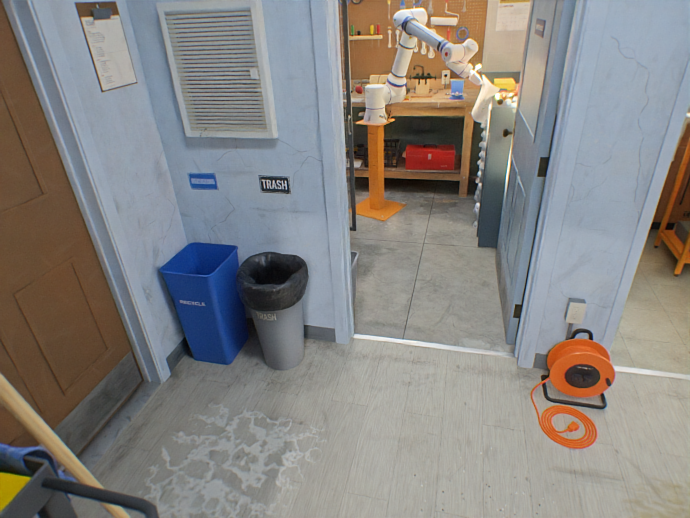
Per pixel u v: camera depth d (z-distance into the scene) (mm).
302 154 2073
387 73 4516
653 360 2356
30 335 1720
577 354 2015
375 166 3965
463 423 2067
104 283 2063
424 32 3102
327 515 1727
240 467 1925
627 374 2280
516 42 4133
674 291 2873
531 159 2109
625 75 1616
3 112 1550
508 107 2956
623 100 1656
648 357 2377
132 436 2092
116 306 2144
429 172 4329
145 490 1853
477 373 2335
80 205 1880
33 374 1746
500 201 3281
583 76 1638
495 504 1733
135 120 2035
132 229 2074
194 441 2052
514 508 1716
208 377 2403
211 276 2166
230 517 1739
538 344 2276
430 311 2813
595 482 1791
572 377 2069
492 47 4200
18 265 1649
